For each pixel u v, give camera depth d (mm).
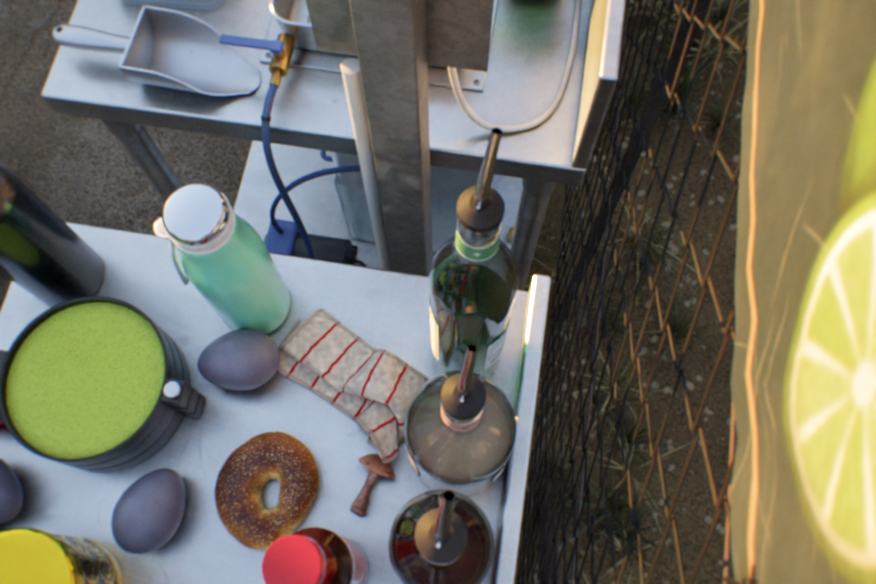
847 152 286
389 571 721
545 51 937
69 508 745
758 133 386
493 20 948
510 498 693
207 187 610
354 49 715
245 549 730
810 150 319
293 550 502
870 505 242
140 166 1125
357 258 1566
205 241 601
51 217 716
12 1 2044
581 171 885
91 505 745
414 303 810
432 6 644
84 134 1904
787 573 297
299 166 1638
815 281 300
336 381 773
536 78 924
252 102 919
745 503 343
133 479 753
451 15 651
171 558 728
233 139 1893
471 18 650
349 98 755
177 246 620
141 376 723
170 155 1881
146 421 700
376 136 755
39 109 1931
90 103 925
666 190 651
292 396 778
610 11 748
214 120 914
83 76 935
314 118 910
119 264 829
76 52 947
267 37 945
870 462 244
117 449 695
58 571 621
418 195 856
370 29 607
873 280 256
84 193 1850
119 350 732
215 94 906
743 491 347
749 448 350
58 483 753
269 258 709
